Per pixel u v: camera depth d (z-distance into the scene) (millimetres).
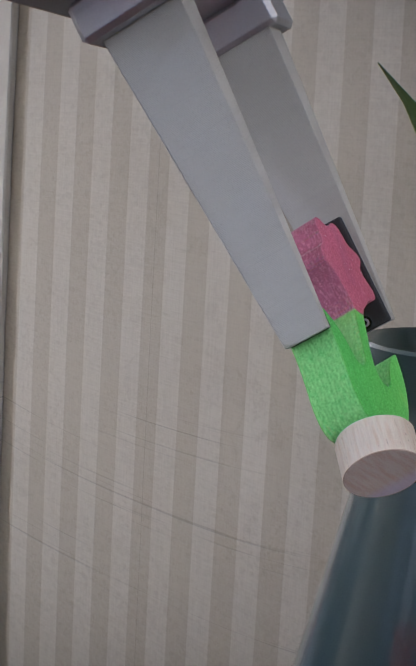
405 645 676
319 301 383
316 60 1004
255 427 1074
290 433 1044
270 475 1063
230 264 1088
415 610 676
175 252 1141
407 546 680
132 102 1177
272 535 1065
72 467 1272
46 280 1291
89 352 1242
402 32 938
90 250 1234
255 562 1081
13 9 1304
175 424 1151
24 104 1308
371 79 963
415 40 930
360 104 972
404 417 395
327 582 714
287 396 1045
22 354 1329
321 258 407
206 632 1132
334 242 419
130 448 1201
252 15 441
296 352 388
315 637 711
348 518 710
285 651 1059
